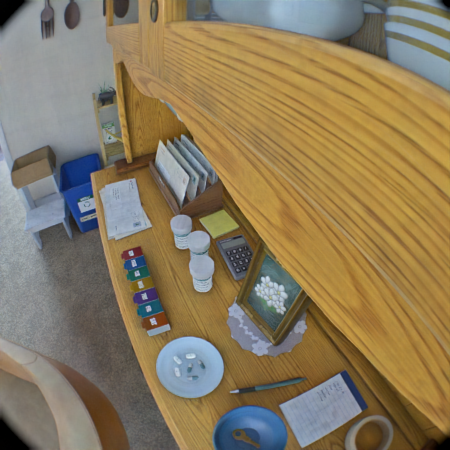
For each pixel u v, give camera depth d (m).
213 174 0.726
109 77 1.526
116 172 0.872
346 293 0.112
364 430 0.351
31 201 1.628
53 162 1.498
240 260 0.633
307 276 0.137
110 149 1.706
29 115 1.351
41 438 0.483
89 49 1.313
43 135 1.507
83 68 1.380
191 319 0.530
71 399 0.436
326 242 0.116
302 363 0.468
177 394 0.405
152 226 0.713
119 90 0.710
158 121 0.879
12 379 0.632
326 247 0.117
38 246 1.598
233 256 0.641
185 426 0.368
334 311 0.123
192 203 0.711
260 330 0.511
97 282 1.493
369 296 0.099
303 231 0.130
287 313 0.445
